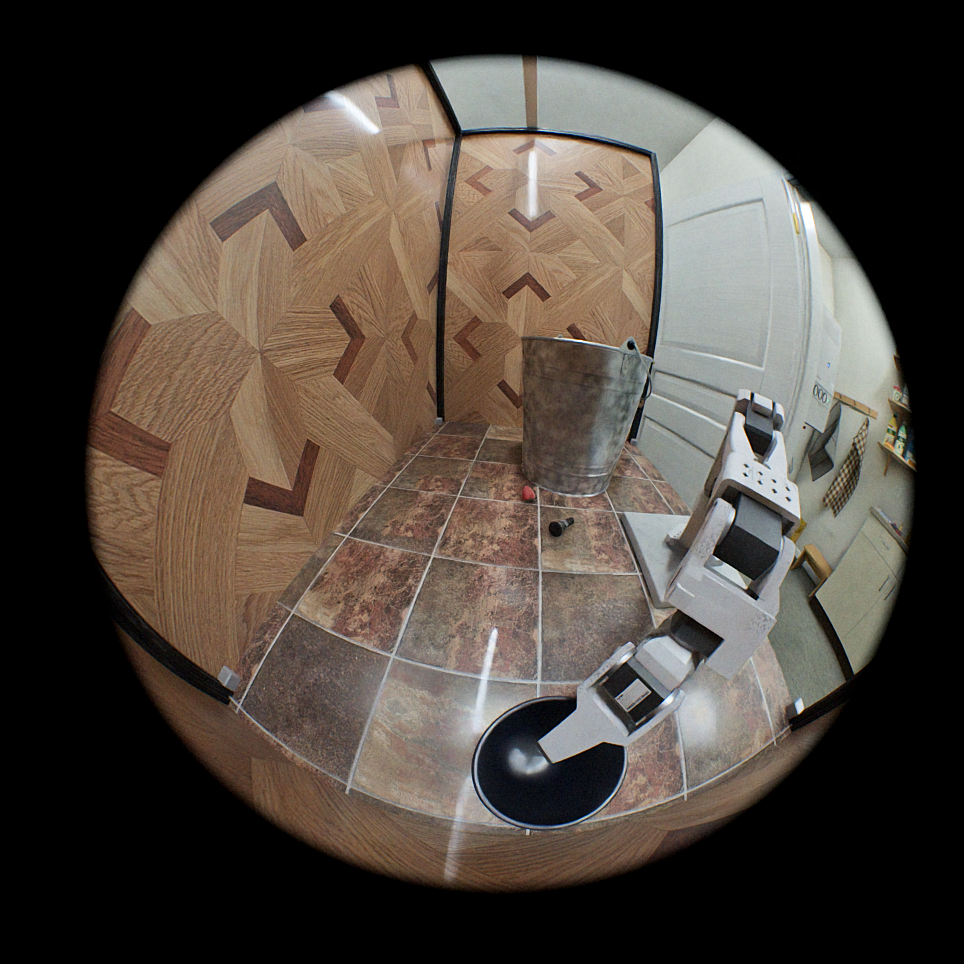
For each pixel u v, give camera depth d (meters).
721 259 0.483
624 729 0.064
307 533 0.266
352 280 0.257
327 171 0.093
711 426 0.789
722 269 0.504
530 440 0.452
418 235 0.378
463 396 0.750
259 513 0.184
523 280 0.558
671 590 0.087
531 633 0.221
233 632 0.118
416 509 0.389
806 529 0.966
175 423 0.074
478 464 0.540
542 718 0.120
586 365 0.319
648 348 0.595
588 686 0.088
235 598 0.134
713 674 0.142
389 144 0.133
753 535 0.066
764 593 0.058
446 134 0.226
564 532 0.363
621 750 0.065
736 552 0.074
